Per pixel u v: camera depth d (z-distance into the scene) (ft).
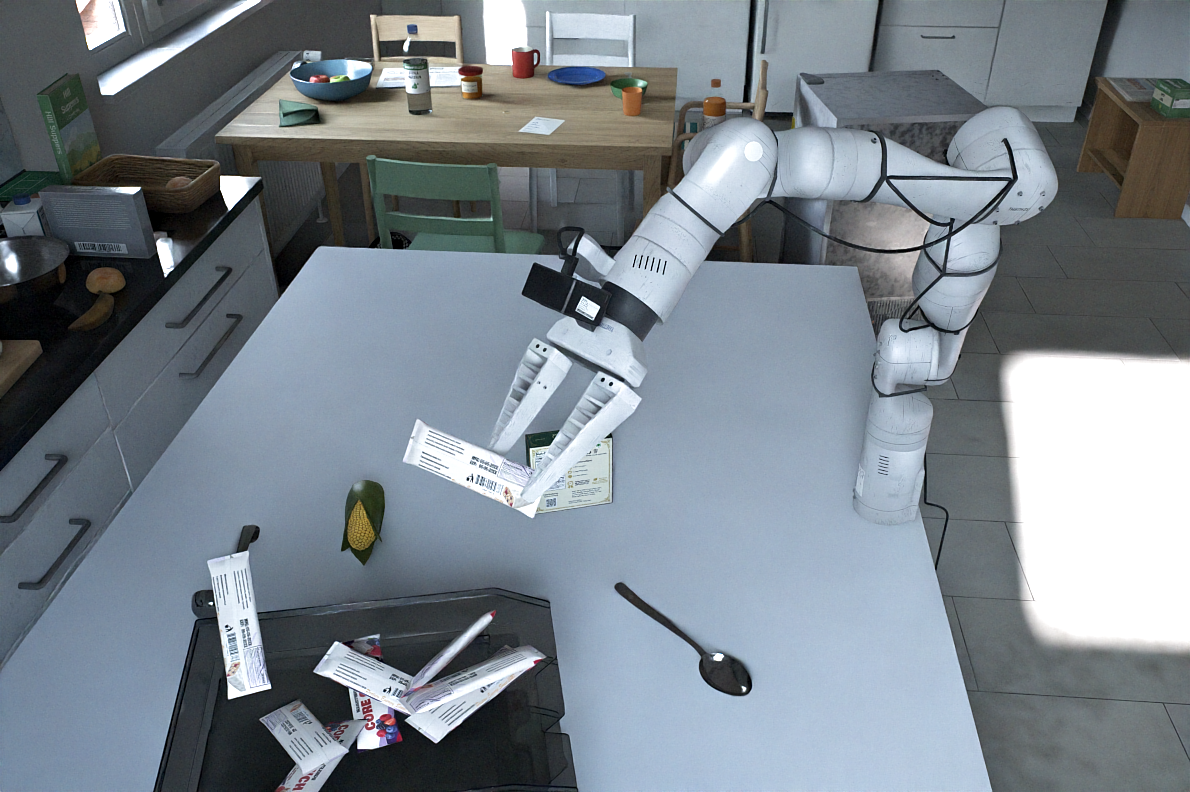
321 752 3.092
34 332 6.158
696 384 6.303
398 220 9.447
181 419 7.195
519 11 17.812
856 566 4.948
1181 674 7.702
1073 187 15.650
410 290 7.357
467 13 17.905
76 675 4.406
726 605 4.734
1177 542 8.930
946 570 8.651
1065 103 17.819
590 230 14.420
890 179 3.277
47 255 6.516
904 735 4.126
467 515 5.278
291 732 3.246
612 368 3.012
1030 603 8.325
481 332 6.850
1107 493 9.496
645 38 17.882
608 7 17.650
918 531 5.158
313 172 13.946
